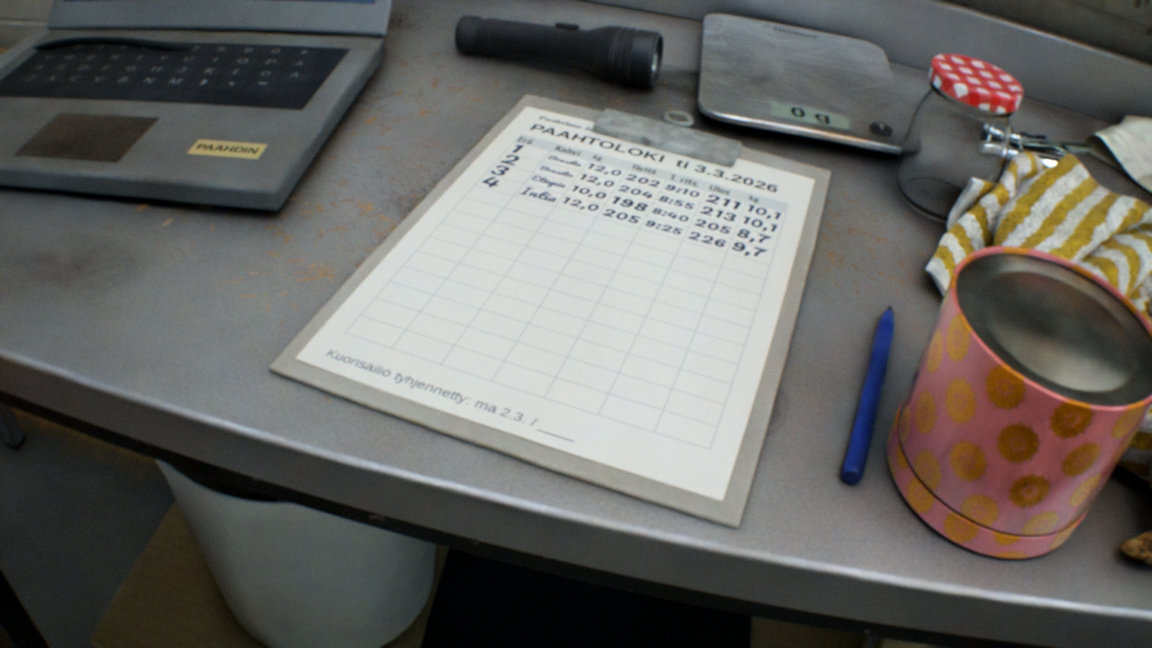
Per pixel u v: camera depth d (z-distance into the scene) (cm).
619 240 53.0
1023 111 76.4
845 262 54.0
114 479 146.4
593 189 57.2
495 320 46.6
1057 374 32.8
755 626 110.5
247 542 84.2
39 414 49.5
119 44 66.4
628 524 37.7
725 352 46.0
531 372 43.9
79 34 70.1
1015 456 33.5
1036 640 36.4
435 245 51.3
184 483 80.6
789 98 67.5
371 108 64.9
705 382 44.2
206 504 80.9
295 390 42.2
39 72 64.0
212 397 41.3
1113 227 49.7
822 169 62.3
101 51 66.9
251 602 94.0
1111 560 36.6
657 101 68.9
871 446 42.1
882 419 43.5
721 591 38.6
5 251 48.8
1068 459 32.5
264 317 46.1
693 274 51.0
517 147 60.7
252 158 53.9
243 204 52.2
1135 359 34.0
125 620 102.1
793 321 48.6
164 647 100.1
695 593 43.6
